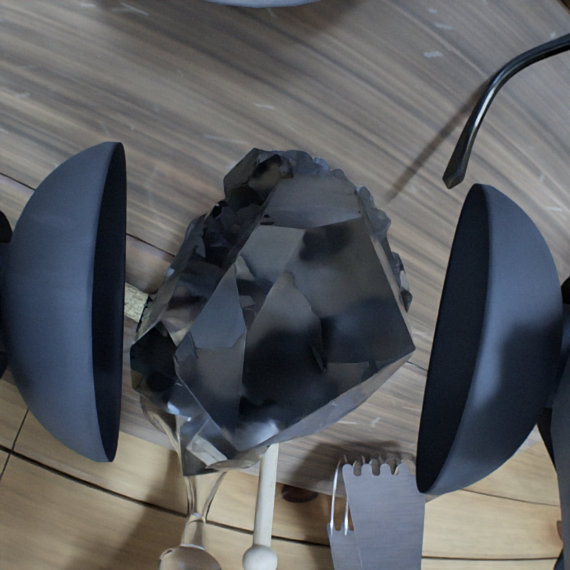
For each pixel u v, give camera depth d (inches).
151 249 7.10
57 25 4.61
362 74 5.05
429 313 7.69
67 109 5.43
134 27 4.70
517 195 6.00
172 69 5.09
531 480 19.99
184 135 5.71
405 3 4.39
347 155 5.82
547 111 5.07
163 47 4.89
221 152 5.87
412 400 9.49
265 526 5.51
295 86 5.21
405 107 5.30
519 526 17.01
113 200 2.49
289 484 12.77
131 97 5.34
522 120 5.21
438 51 4.75
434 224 6.46
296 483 12.70
